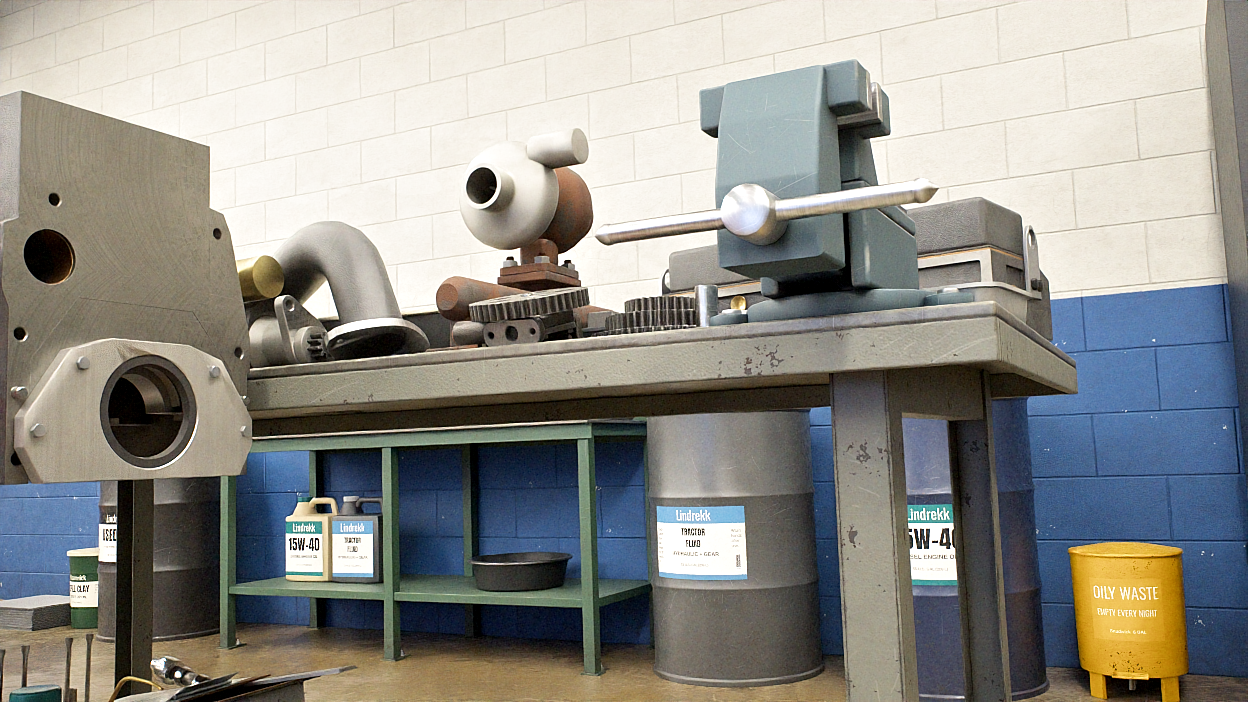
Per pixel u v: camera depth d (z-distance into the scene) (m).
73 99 5.958
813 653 3.453
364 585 4.253
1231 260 3.029
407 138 4.842
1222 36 2.645
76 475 0.870
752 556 3.366
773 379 1.401
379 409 1.830
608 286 4.308
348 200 4.976
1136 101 3.464
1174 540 3.320
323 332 1.144
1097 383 3.454
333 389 1.060
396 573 4.011
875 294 0.849
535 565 3.885
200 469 0.981
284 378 1.091
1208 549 3.277
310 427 1.993
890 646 0.867
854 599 0.883
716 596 3.364
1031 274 1.263
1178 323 3.360
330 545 4.443
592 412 1.721
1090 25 3.545
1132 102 3.469
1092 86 3.528
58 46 6.055
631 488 4.193
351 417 1.950
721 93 0.824
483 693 3.358
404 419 1.894
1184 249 3.368
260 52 5.313
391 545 4.002
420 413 1.879
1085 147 3.524
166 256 0.982
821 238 0.745
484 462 4.519
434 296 4.705
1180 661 2.962
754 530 3.376
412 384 1.015
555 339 1.044
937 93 3.760
